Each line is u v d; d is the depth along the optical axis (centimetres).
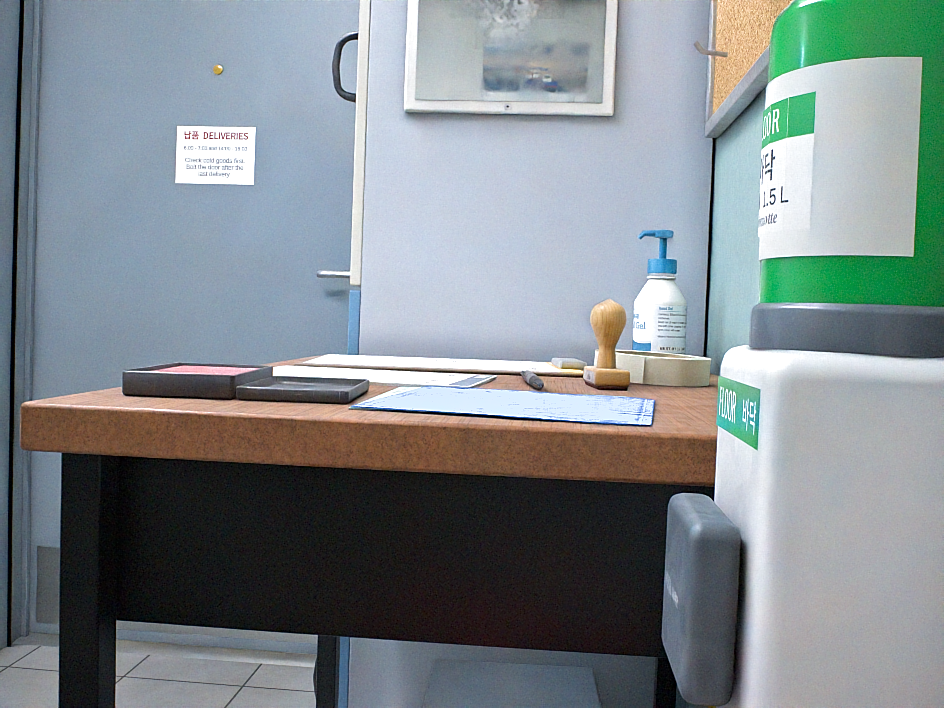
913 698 31.8
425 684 122.5
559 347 119.6
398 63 120.1
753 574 33.0
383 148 120.7
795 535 32.0
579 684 103.1
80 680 53.3
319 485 54.4
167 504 55.2
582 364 100.0
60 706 53.5
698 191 117.5
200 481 55.0
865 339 32.4
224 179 238.0
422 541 54.0
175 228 239.6
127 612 55.6
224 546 55.0
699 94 117.1
